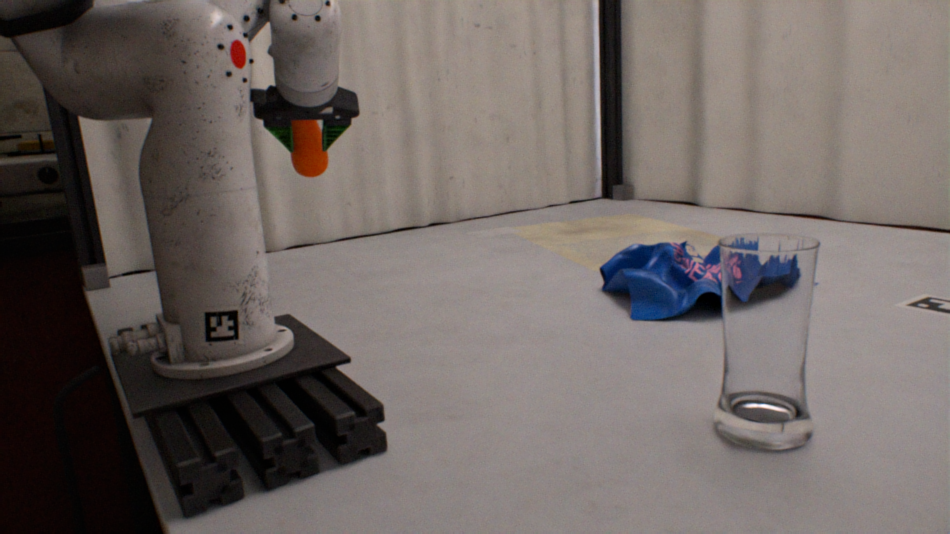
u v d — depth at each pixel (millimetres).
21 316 1365
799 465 489
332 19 731
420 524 446
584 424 568
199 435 517
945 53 1156
